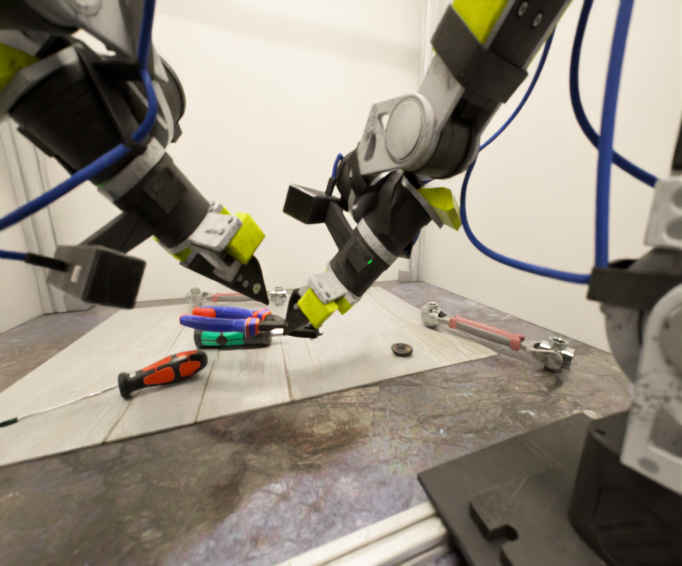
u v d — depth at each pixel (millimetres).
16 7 127
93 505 205
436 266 862
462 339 485
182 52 626
